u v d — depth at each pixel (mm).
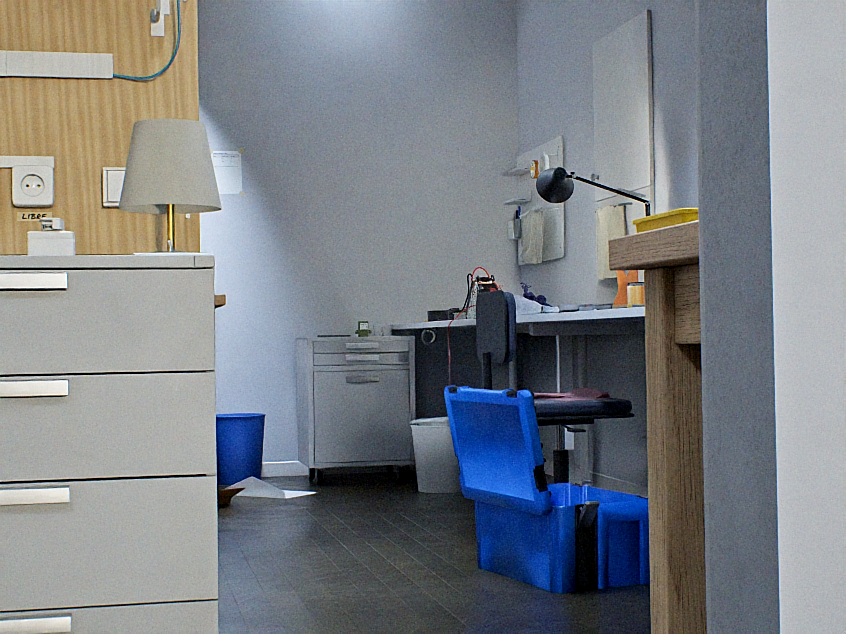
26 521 1969
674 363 1213
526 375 6864
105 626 1990
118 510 1998
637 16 5266
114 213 2441
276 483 6295
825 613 825
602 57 5656
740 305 866
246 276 6623
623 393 5523
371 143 6777
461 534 4568
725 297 888
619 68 5463
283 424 6647
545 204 6454
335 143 6736
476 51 6909
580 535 3531
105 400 1997
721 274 893
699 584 1214
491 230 6905
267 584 3690
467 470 3841
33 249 2079
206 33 6607
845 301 833
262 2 6671
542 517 3547
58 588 1976
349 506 5383
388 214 6788
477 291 5559
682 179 4913
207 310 2033
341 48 6754
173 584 2013
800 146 829
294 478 6509
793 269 826
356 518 5019
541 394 4376
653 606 1240
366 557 4119
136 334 2009
